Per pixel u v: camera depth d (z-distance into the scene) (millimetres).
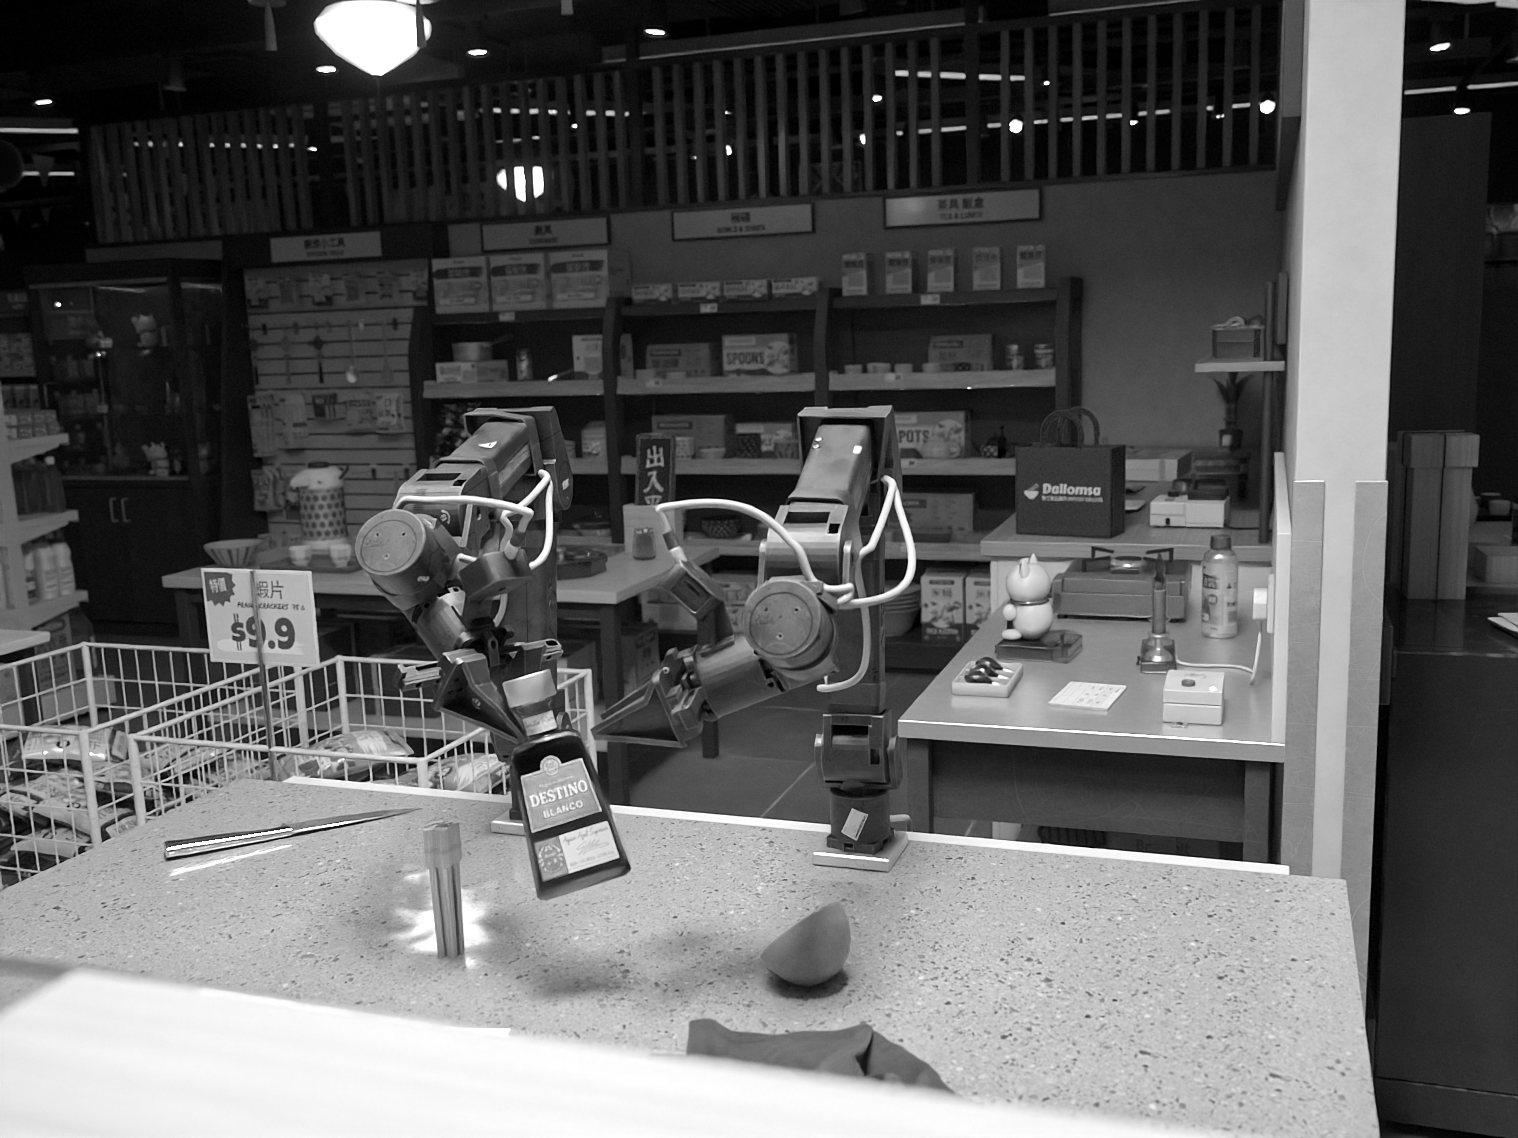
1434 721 2313
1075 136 5555
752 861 1428
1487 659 2269
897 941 1233
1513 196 9213
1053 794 2282
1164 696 2221
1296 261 2359
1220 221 5419
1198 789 2202
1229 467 3924
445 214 6591
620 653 4023
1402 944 2394
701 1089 306
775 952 1131
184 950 1267
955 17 6084
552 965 1211
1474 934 2352
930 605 5688
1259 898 1295
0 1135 298
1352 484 1984
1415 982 2398
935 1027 1082
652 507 4502
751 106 7282
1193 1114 952
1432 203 3938
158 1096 311
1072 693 2397
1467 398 3995
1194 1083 990
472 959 1228
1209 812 2203
